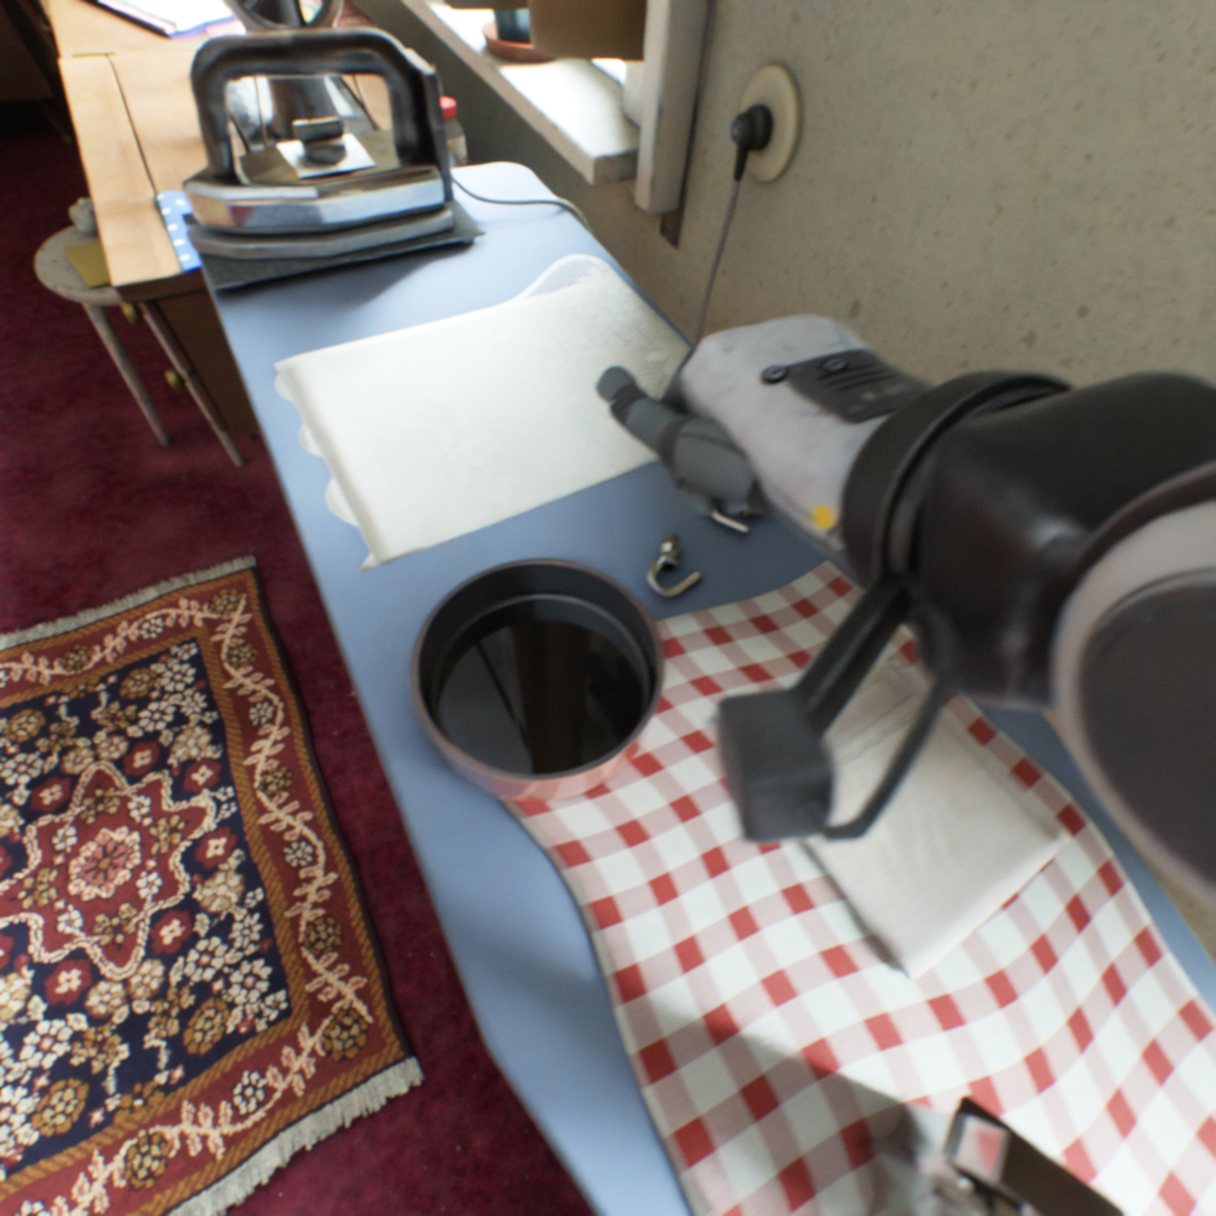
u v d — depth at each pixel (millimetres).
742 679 347
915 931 278
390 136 543
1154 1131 250
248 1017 936
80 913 991
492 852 288
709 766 318
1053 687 110
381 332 491
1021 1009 270
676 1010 259
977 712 348
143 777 1112
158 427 1506
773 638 363
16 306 1798
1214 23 299
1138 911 296
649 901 280
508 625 341
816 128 510
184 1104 877
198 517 1442
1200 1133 251
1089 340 396
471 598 329
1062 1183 169
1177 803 82
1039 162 383
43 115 2439
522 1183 866
